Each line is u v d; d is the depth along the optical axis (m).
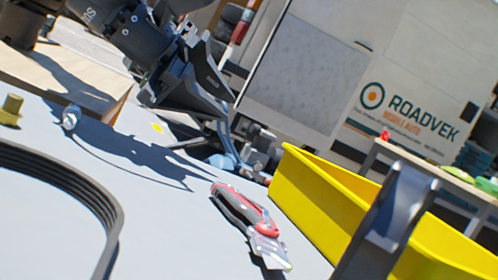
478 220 2.798
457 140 4.478
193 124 6.092
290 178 0.603
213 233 0.413
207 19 5.352
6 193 0.303
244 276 0.359
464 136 4.489
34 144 0.408
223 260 0.369
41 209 0.306
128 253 0.306
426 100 4.240
